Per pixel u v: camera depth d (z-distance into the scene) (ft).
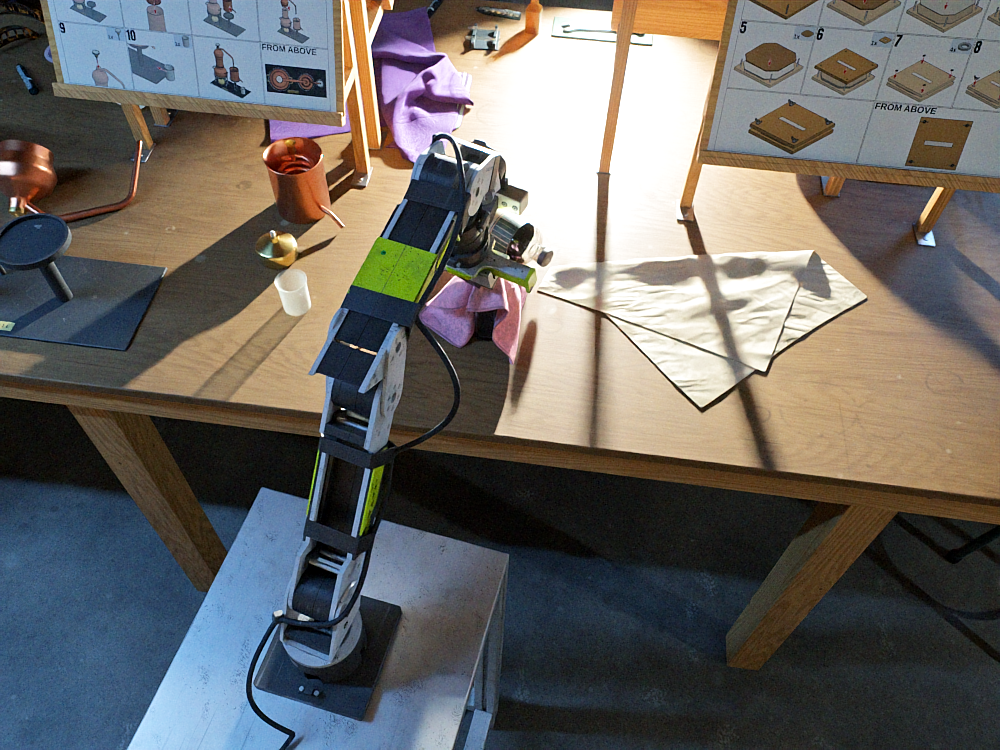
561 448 3.882
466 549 3.778
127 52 4.108
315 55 4.006
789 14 3.676
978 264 4.575
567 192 4.861
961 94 3.762
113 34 4.071
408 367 4.098
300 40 3.979
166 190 4.807
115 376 4.035
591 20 5.888
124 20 4.031
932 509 3.926
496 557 3.758
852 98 3.822
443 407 3.963
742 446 3.866
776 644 5.660
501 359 4.137
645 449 3.847
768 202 4.839
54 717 5.850
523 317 4.299
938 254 4.615
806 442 3.885
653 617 6.334
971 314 4.363
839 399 4.031
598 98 5.388
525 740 5.807
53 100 5.266
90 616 6.268
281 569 3.708
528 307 4.339
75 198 4.753
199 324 4.233
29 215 4.056
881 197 4.879
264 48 4.018
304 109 4.108
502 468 7.067
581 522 6.785
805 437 3.901
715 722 5.901
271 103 4.151
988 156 3.884
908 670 6.142
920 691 6.056
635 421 3.936
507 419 3.930
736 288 4.418
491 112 5.285
